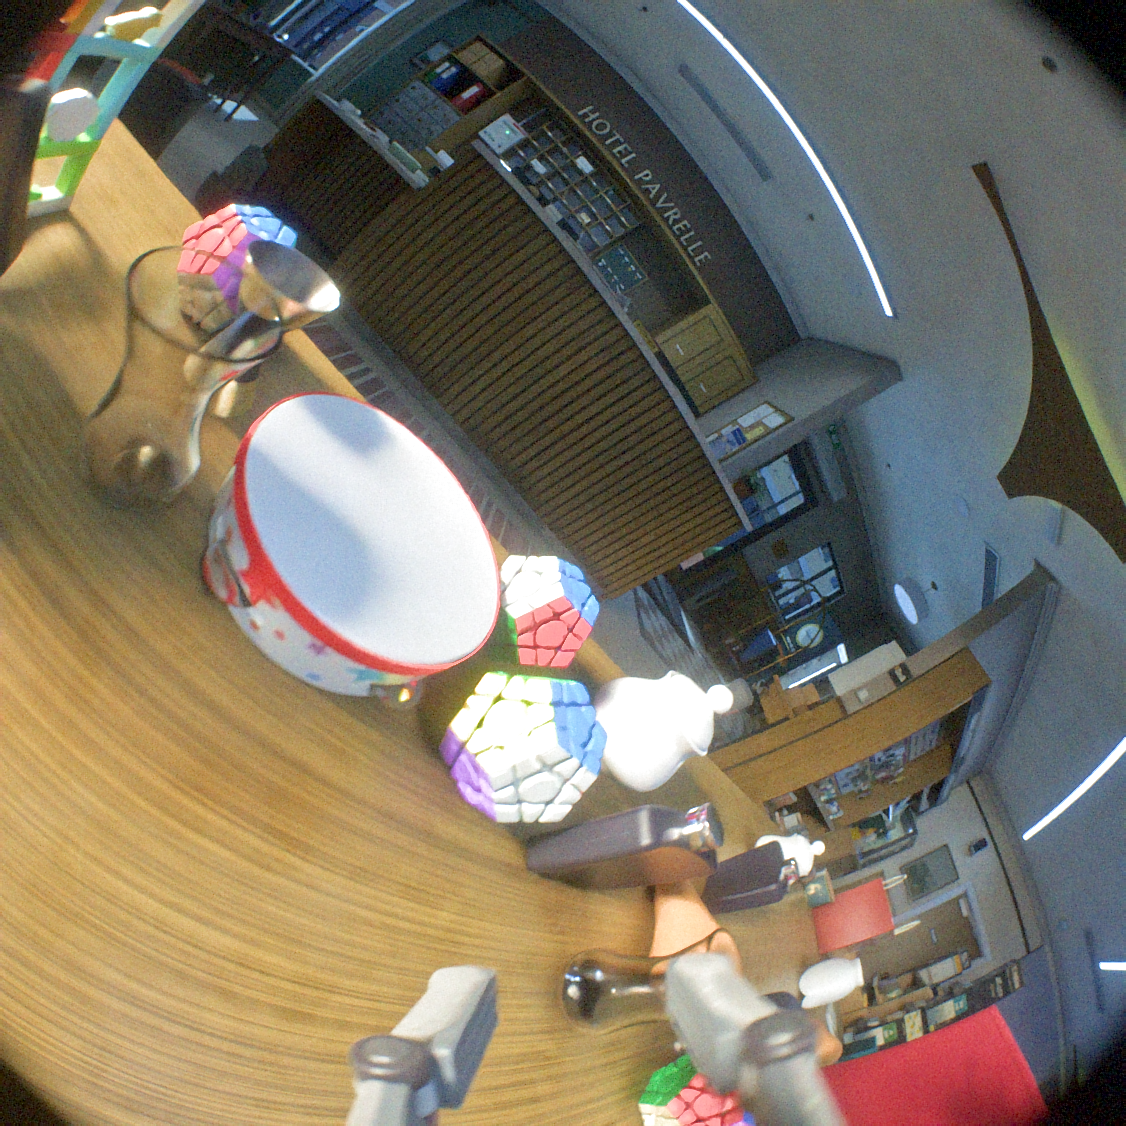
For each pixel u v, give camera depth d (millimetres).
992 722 2404
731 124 1875
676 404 1941
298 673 151
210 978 58
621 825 171
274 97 1999
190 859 80
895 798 2453
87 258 98
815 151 1447
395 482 205
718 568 5382
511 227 1518
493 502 2238
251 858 98
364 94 2204
